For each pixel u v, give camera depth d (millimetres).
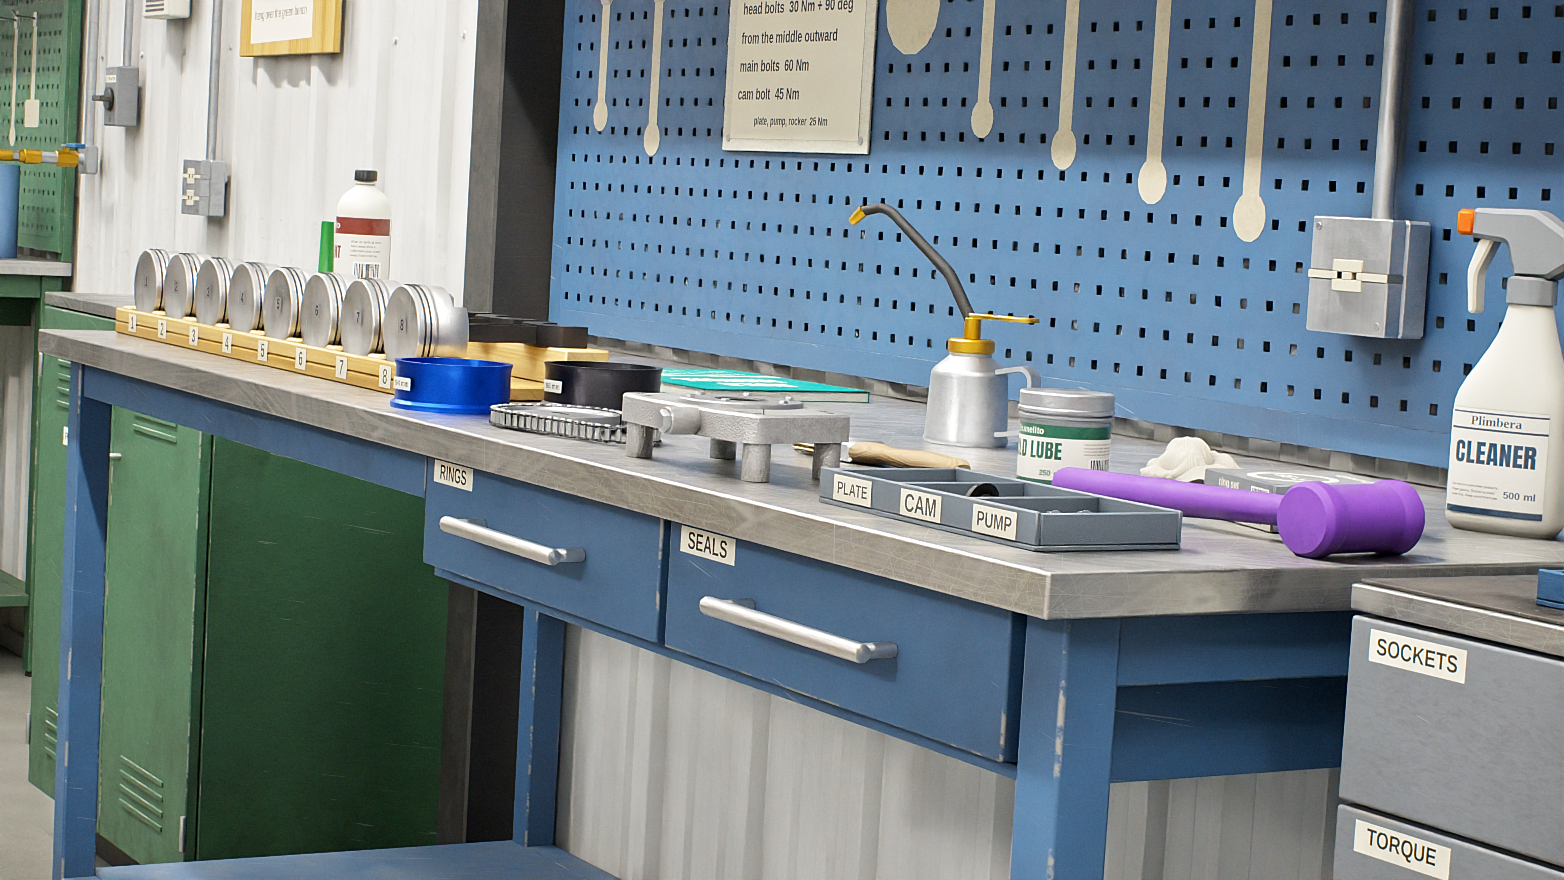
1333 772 2636
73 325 4522
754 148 3487
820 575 2039
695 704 3714
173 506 4090
